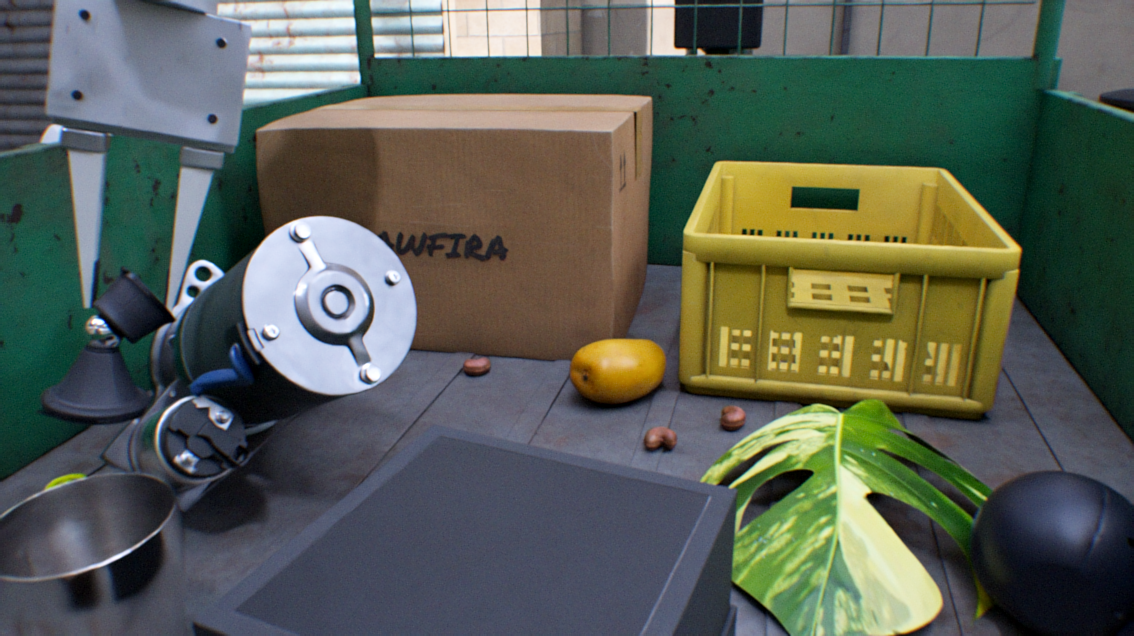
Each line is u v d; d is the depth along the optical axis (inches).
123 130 20.74
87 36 19.65
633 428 30.15
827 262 29.27
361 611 14.31
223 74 20.91
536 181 33.36
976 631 19.85
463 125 33.76
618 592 14.69
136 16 19.93
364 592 14.78
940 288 28.83
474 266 35.23
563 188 33.23
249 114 38.92
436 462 19.05
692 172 46.65
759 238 29.67
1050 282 37.67
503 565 15.46
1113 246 30.92
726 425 29.62
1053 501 18.91
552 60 46.52
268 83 143.57
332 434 30.09
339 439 29.73
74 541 19.43
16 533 18.27
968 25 113.66
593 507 17.22
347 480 26.89
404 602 14.52
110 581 16.41
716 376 32.05
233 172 38.08
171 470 22.24
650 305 42.51
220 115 21.09
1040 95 40.84
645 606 14.32
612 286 34.30
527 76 47.20
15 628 16.36
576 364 31.28
